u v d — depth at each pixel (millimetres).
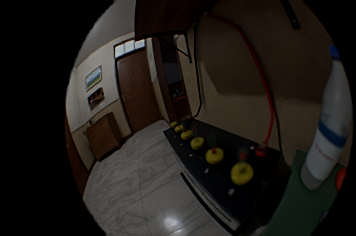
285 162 245
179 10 194
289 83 169
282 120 225
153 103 2266
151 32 266
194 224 354
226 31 238
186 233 295
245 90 300
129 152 1206
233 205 120
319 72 77
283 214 70
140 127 2121
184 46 463
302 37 73
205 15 250
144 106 2112
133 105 1892
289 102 188
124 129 1727
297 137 191
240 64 270
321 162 55
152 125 2232
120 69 1387
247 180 133
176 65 4441
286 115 208
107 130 1104
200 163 230
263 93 250
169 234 272
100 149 954
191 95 625
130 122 1900
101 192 341
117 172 752
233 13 175
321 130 63
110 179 604
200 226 340
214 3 185
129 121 1875
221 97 409
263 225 248
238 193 138
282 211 76
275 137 263
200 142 263
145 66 1858
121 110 1604
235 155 228
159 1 103
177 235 275
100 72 881
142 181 676
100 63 787
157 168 844
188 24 322
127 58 1424
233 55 272
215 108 474
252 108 305
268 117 264
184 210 448
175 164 877
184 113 2168
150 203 472
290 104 187
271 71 199
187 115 2072
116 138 1329
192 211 440
